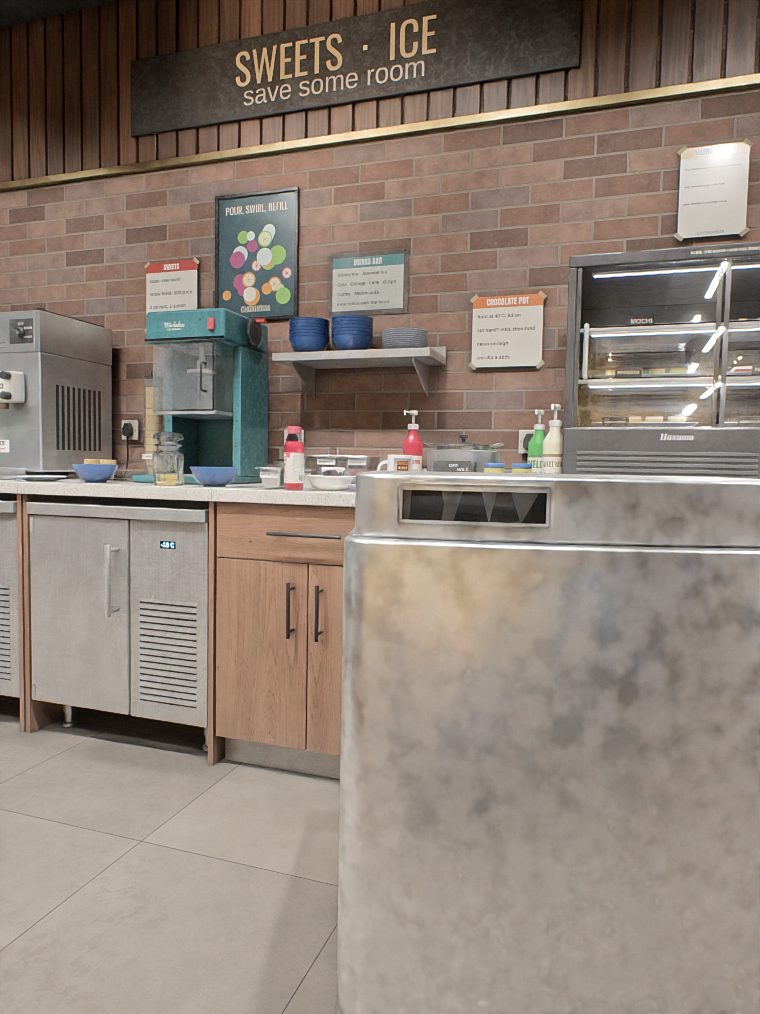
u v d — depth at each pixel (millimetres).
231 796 2051
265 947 1415
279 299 2900
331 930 1470
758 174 2323
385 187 2736
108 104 3101
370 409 2805
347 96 2725
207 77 2916
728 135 2346
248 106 2863
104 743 2415
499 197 2598
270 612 2155
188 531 2242
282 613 2142
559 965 961
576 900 954
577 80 2470
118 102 3095
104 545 2266
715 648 929
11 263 3350
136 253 3121
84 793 2052
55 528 2404
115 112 3091
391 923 993
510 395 2623
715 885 951
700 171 2356
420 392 2735
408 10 2630
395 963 995
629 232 2461
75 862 1700
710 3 2325
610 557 923
